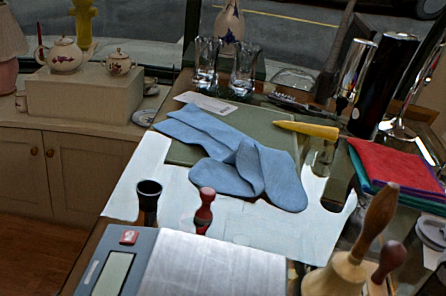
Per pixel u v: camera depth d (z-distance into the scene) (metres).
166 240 0.430
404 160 0.575
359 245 0.345
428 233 0.474
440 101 1.279
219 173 0.557
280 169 0.547
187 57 1.137
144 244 0.438
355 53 0.623
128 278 0.407
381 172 0.542
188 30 1.509
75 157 1.546
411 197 0.519
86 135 1.441
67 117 1.458
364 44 0.603
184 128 0.644
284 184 0.539
